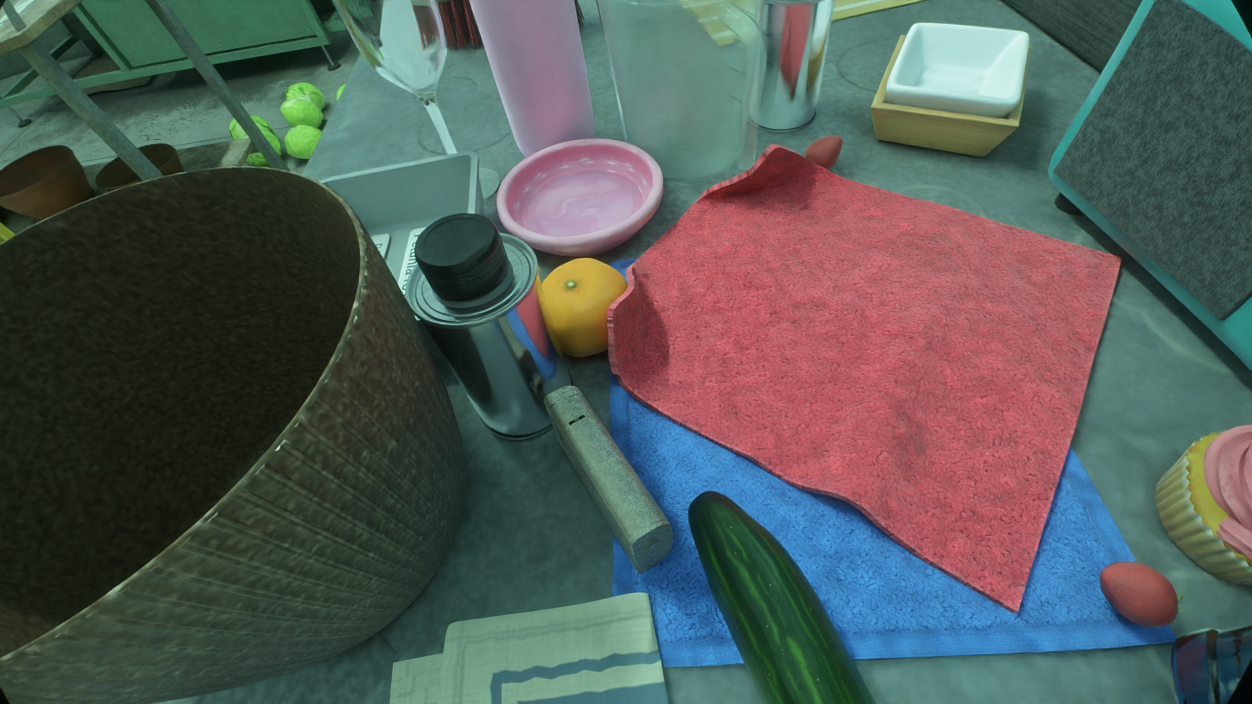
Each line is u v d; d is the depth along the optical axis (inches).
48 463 8.92
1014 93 14.20
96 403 9.57
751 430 10.79
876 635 8.62
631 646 8.74
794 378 11.52
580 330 11.54
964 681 8.25
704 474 10.63
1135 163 11.24
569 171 16.97
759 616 7.67
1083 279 12.39
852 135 17.10
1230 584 8.53
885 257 13.31
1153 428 10.26
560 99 15.93
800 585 8.03
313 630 7.06
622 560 9.82
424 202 16.42
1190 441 10.02
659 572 9.61
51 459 8.96
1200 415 10.30
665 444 11.13
